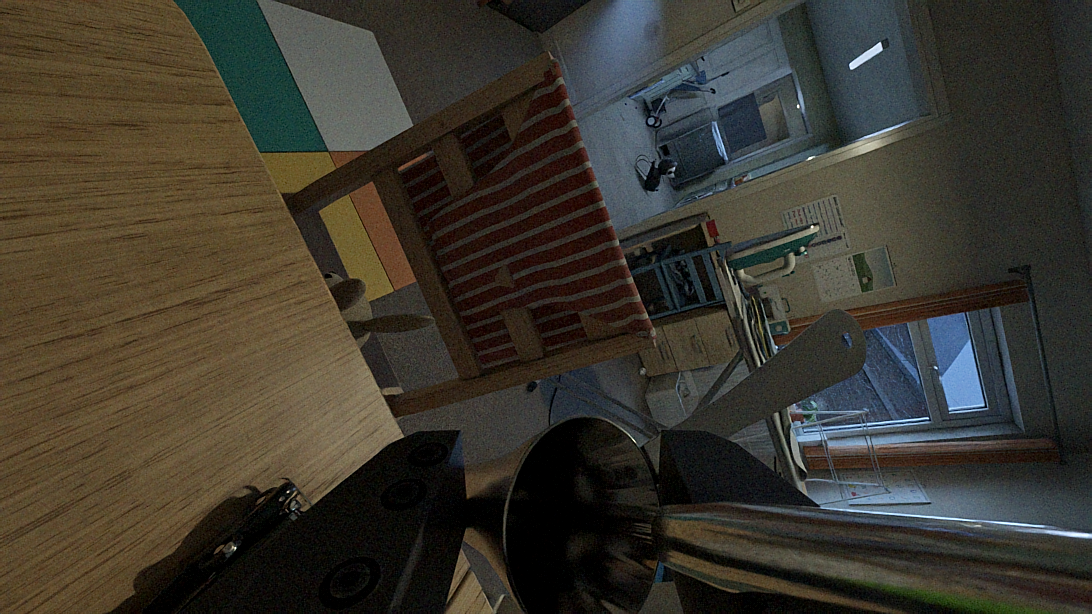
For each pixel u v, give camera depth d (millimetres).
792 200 2849
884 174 2608
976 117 2363
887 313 2734
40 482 167
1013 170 2373
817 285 2951
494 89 489
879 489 2977
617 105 4965
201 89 261
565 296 533
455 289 587
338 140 1279
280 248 277
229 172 262
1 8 194
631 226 3326
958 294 2549
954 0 2250
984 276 2576
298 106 1189
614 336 536
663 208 5779
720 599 61
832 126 6187
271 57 1155
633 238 3367
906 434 3119
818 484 3230
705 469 82
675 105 6821
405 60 1679
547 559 102
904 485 2929
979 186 2452
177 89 249
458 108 506
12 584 155
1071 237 2367
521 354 581
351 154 1308
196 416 215
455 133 526
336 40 1380
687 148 6455
